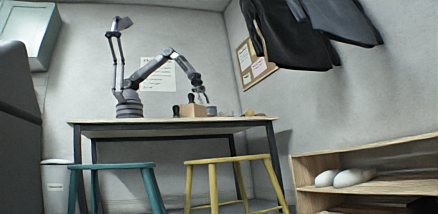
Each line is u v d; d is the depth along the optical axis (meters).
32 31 1.477
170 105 2.011
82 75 1.825
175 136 1.853
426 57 0.715
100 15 2.067
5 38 1.382
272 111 1.759
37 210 0.475
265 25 1.031
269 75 1.787
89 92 1.802
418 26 0.724
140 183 1.702
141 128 1.206
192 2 2.361
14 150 0.434
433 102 0.703
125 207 1.576
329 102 1.241
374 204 0.897
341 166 1.144
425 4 0.684
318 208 0.993
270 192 1.735
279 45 1.026
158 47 2.165
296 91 1.502
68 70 1.792
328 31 0.714
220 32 2.487
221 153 2.016
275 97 1.721
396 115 0.864
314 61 1.056
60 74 1.755
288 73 1.572
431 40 0.686
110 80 1.900
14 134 0.442
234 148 1.979
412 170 0.768
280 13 1.139
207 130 1.701
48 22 1.548
